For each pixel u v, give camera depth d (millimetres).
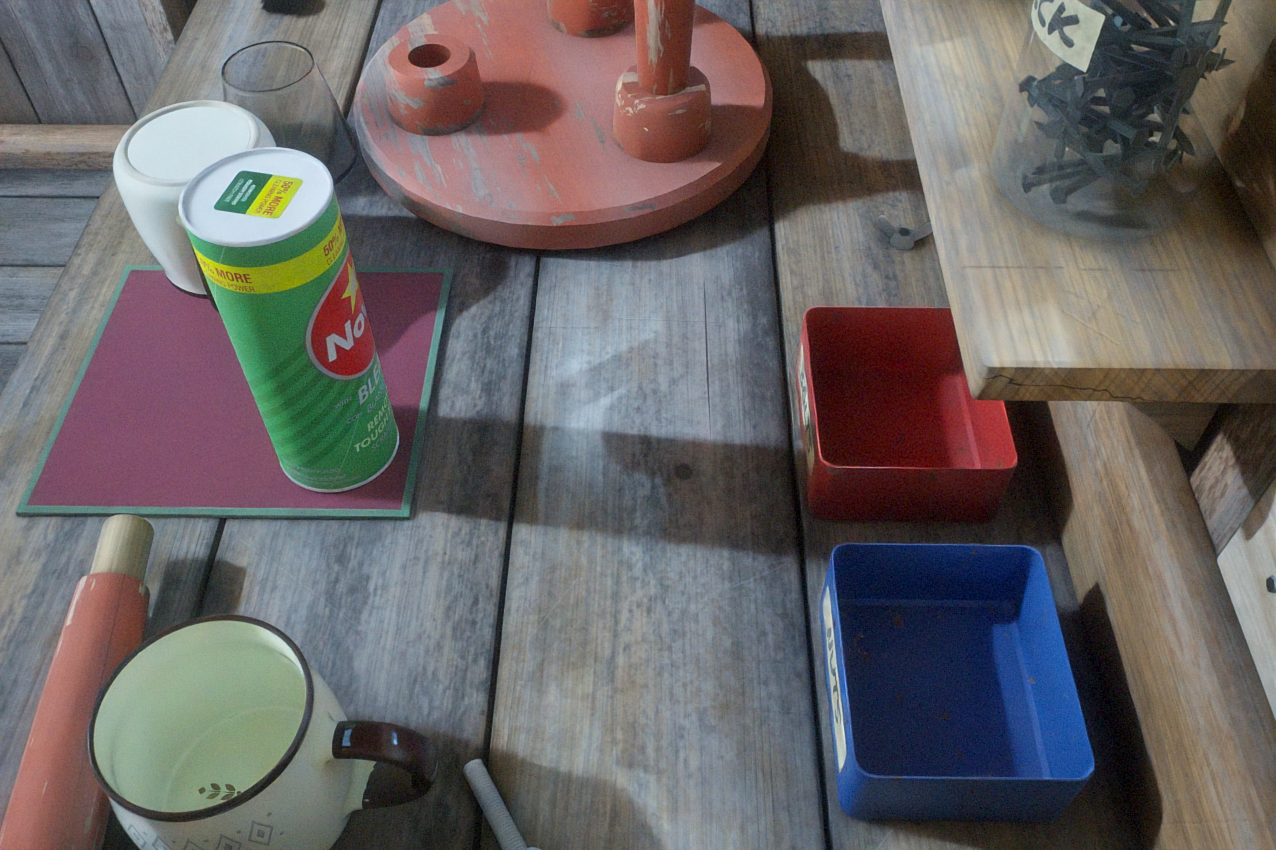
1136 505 500
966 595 567
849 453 630
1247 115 423
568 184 730
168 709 493
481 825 514
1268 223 408
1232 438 455
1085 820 500
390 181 749
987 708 532
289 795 436
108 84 2154
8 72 2137
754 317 700
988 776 511
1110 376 378
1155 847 478
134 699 464
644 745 522
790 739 524
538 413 651
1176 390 383
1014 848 492
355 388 563
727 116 777
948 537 596
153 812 412
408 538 596
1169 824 465
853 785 475
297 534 598
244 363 544
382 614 567
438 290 712
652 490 615
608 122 773
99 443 633
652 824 499
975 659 549
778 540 594
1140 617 494
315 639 558
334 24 915
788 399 664
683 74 718
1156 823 477
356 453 593
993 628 560
